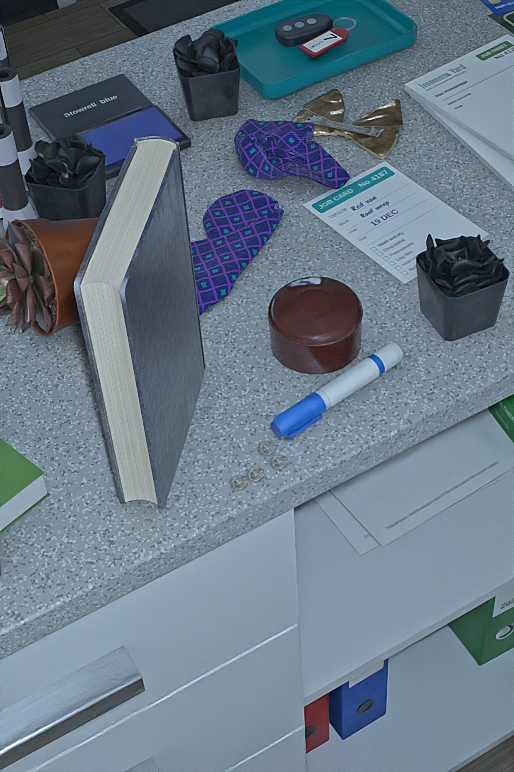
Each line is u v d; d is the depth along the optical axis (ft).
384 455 3.419
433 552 4.780
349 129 4.235
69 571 3.125
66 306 3.524
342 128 4.242
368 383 3.499
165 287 3.004
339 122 4.263
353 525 4.879
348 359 3.535
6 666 3.206
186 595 3.441
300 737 4.389
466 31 4.668
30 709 3.315
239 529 3.272
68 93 4.492
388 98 4.407
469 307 3.495
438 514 4.899
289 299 3.517
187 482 3.295
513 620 5.736
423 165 4.143
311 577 4.732
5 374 3.596
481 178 4.081
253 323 3.683
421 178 4.097
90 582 3.099
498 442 5.127
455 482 4.988
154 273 2.892
